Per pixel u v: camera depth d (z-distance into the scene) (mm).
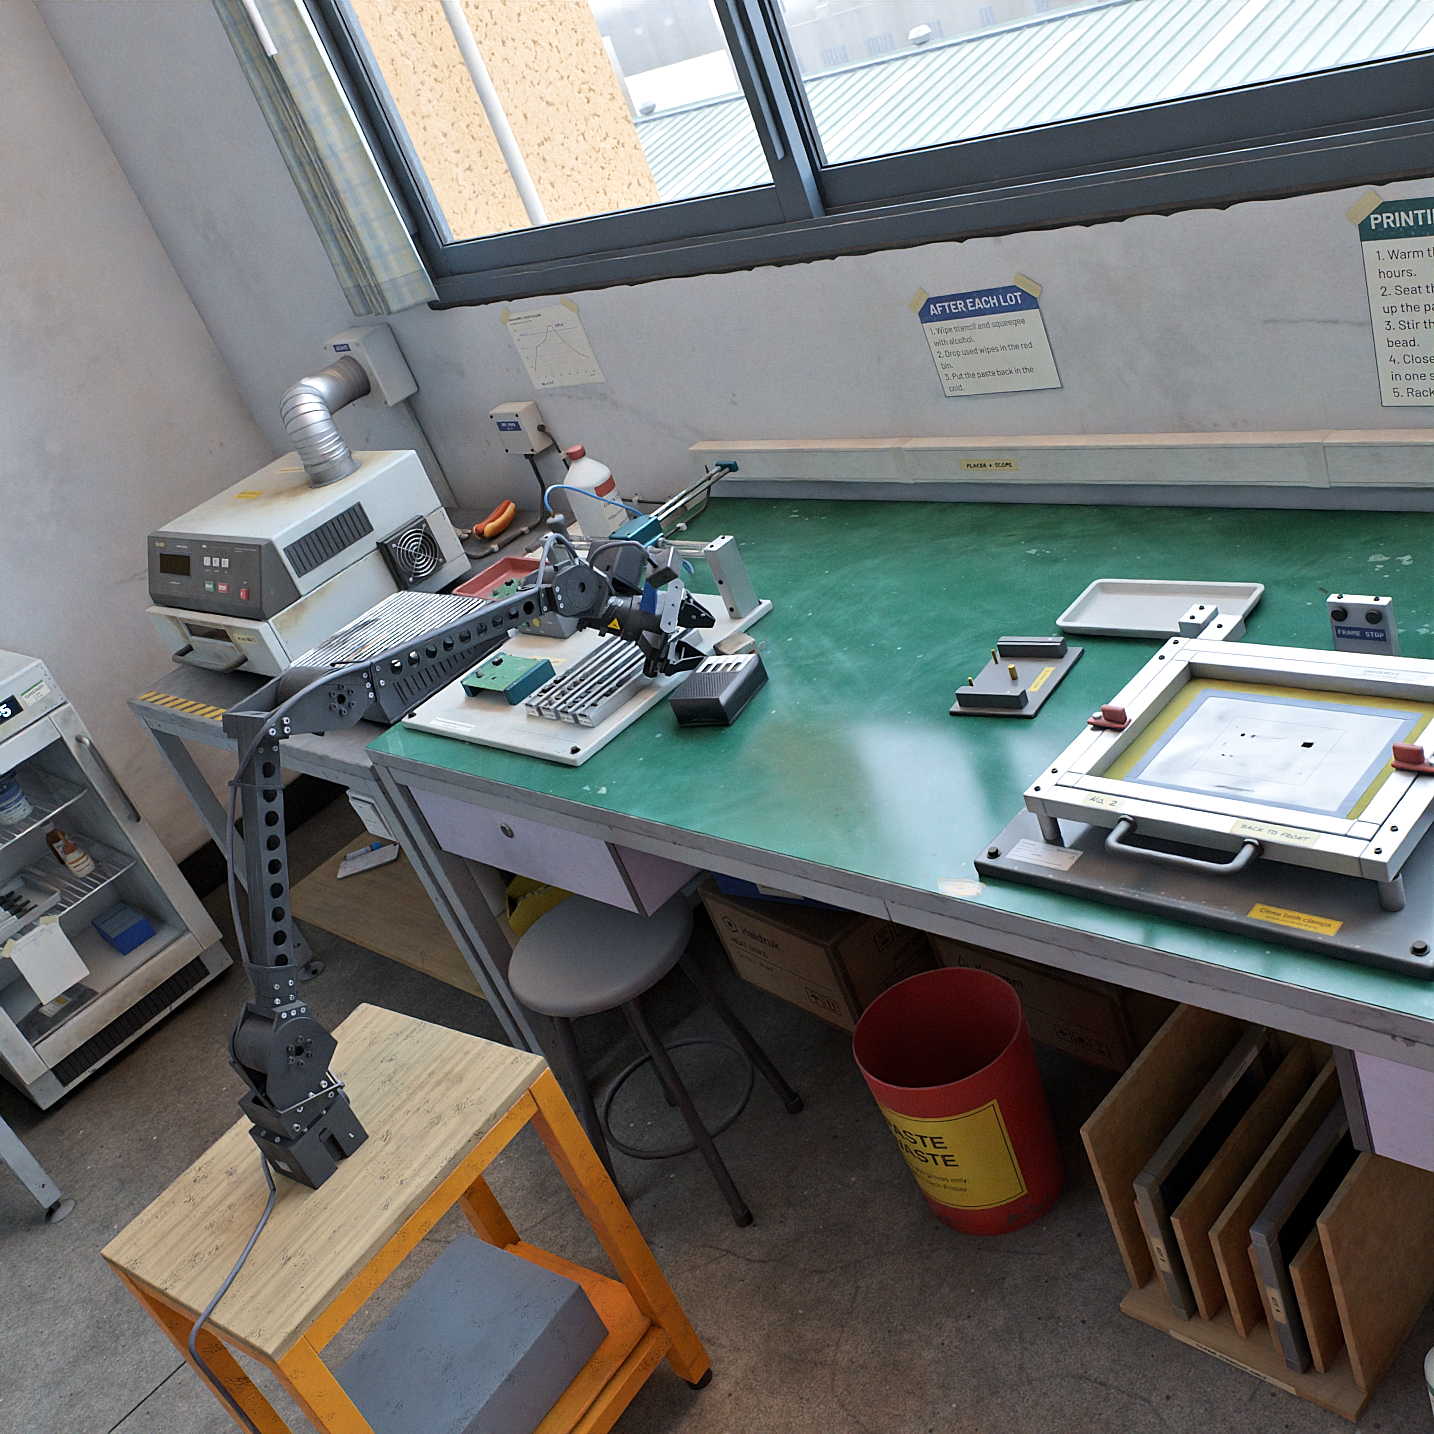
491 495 3191
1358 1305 1656
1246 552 1854
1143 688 1543
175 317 3557
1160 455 1972
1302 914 1278
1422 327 1680
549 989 2123
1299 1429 1715
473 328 2884
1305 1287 1674
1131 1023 2167
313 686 1652
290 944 1704
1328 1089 1865
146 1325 2530
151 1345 2485
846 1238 2170
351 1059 1912
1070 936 1396
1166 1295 1879
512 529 3029
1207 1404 1777
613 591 2015
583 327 2662
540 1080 1780
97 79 3275
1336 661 1465
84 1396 2439
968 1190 2036
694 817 1782
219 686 2853
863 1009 2465
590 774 1962
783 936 2494
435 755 2172
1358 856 1228
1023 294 2006
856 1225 2184
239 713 1682
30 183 3308
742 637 2077
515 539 2971
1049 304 1990
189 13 2903
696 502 2738
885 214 2088
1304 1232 1747
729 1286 2171
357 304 2923
